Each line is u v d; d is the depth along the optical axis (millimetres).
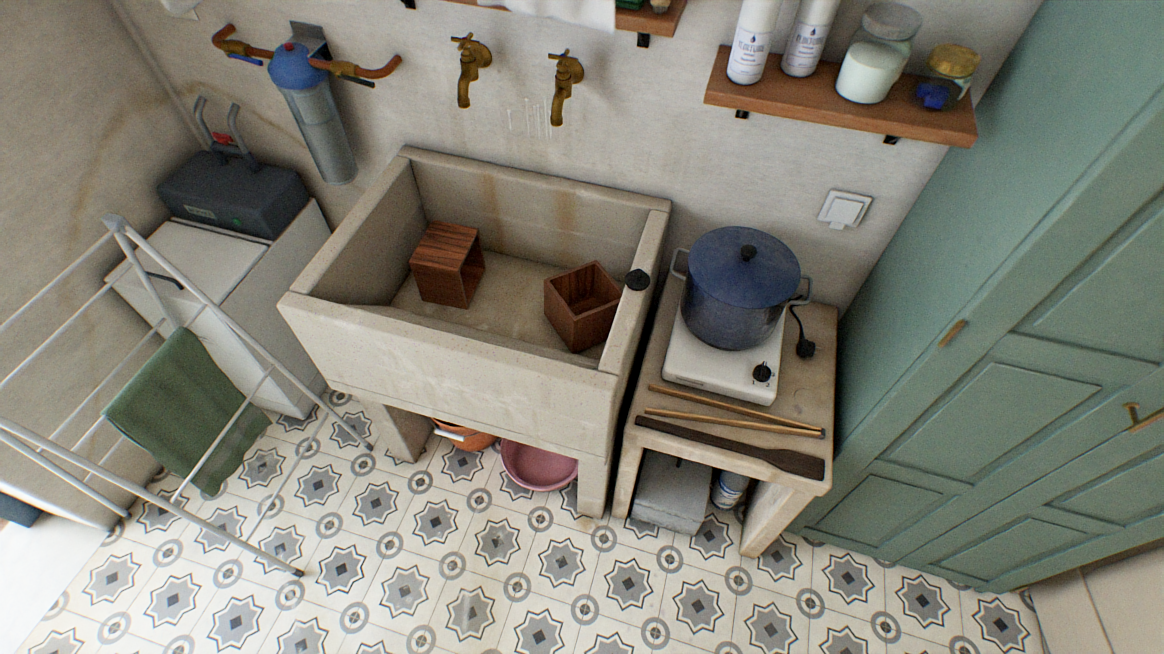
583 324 1329
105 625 1563
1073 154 689
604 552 1685
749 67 929
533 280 1557
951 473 1179
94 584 1623
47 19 1254
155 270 1498
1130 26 649
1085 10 743
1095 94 678
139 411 1226
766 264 1187
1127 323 781
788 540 1713
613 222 1392
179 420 1326
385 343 1129
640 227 1379
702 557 1680
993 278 797
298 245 1679
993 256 810
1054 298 788
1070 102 723
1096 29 710
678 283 1491
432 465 1839
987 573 1483
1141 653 1299
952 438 1088
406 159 1417
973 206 908
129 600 1599
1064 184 692
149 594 1608
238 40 1268
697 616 1588
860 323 1316
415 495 1780
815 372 1333
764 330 1229
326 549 1682
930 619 1593
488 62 1198
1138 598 1316
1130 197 650
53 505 1529
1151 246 689
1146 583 1301
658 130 1213
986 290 808
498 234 1549
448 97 1304
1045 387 916
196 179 1573
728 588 1632
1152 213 664
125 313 1582
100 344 1536
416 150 1438
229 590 1615
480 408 1239
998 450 1076
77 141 1365
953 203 984
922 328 981
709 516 1752
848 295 1418
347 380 1331
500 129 1331
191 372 1332
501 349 1083
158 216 1607
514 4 804
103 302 1516
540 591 1621
